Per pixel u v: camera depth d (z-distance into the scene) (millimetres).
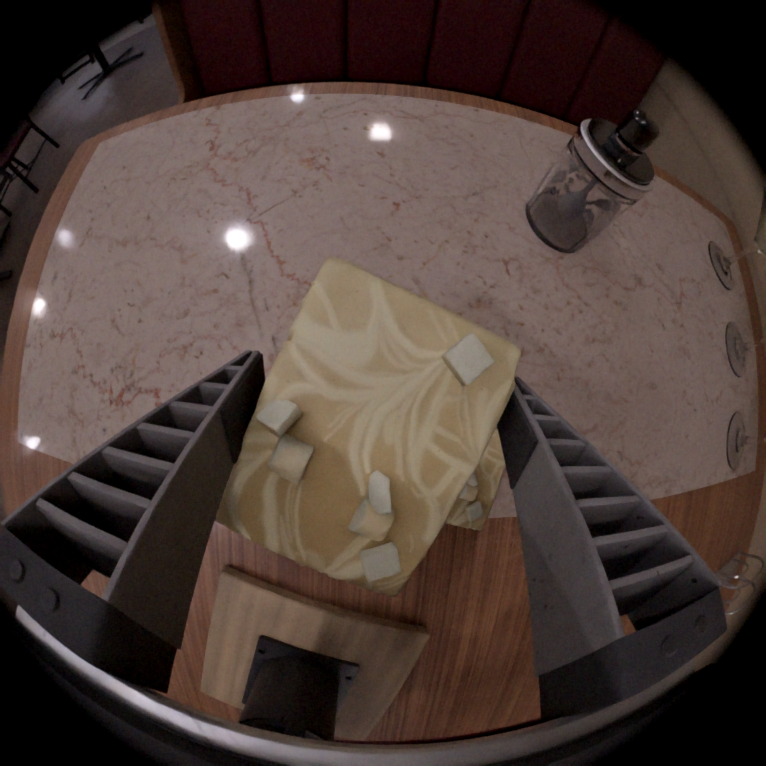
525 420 82
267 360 246
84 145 274
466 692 219
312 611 214
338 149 269
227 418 77
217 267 253
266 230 258
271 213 260
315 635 211
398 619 229
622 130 133
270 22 388
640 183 151
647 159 150
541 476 71
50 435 231
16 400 233
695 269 275
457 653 225
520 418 85
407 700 217
